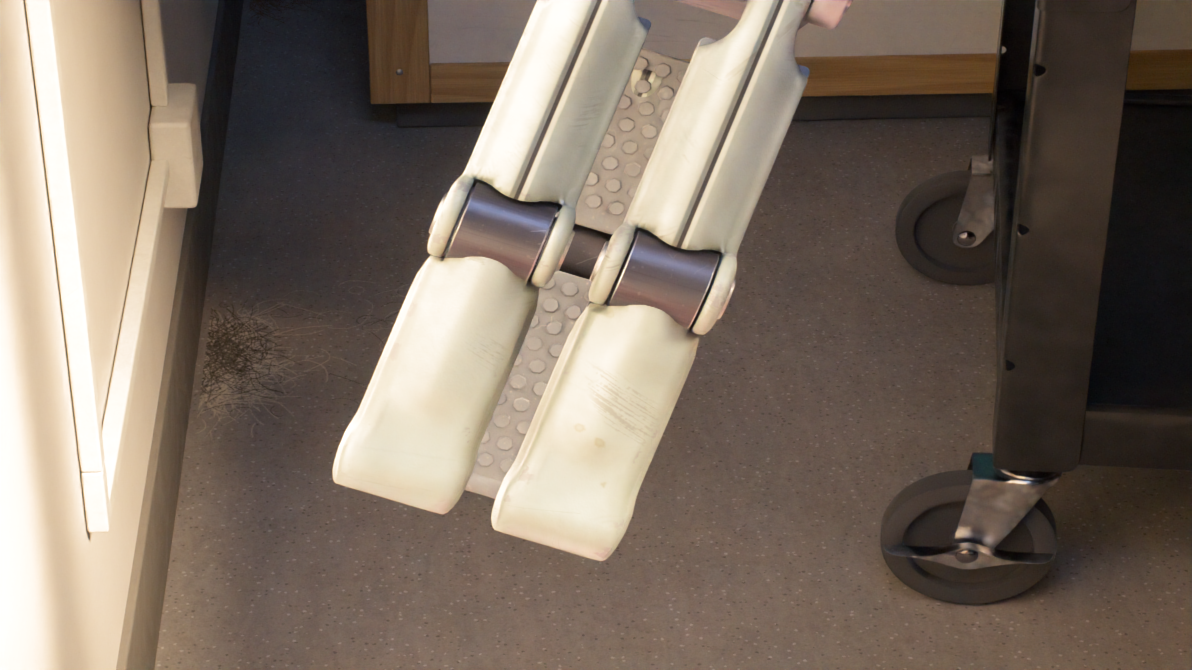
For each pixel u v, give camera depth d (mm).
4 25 1484
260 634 2094
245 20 3103
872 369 2435
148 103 2180
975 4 2787
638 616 2114
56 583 1616
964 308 2530
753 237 2651
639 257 470
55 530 1617
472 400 477
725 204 475
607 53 476
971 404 2384
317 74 2978
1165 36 2815
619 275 474
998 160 2367
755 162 478
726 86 476
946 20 2795
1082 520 2228
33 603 1529
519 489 478
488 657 2069
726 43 478
